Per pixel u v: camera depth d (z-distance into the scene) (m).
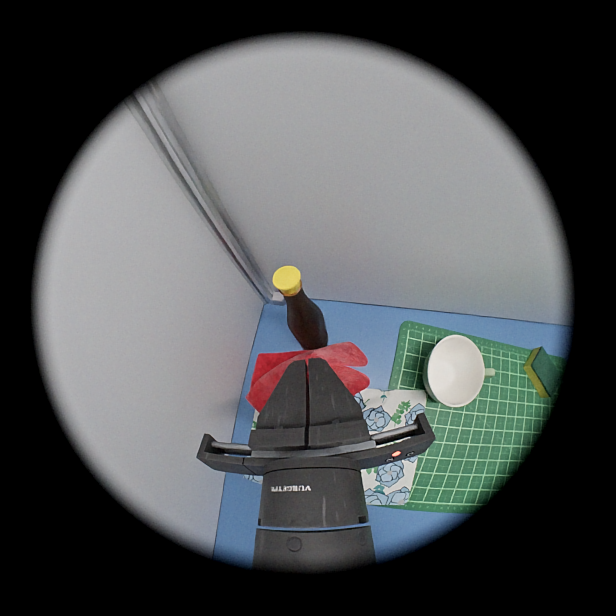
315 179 0.136
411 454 0.085
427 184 0.112
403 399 0.235
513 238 0.113
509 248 0.125
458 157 0.082
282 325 0.325
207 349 0.205
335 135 0.098
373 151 0.103
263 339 0.320
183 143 0.102
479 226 0.123
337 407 0.117
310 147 0.111
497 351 0.223
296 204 0.164
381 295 0.281
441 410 0.214
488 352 0.228
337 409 0.115
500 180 0.079
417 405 0.226
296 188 0.148
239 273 0.260
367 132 0.091
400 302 0.287
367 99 0.070
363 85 0.062
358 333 0.297
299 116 0.089
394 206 0.142
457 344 0.218
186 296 0.168
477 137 0.063
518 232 0.105
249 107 0.083
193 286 0.177
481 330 0.250
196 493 0.151
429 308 0.283
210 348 0.210
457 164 0.087
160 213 0.121
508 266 0.145
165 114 0.075
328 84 0.066
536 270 0.128
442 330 0.266
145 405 0.115
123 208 0.087
